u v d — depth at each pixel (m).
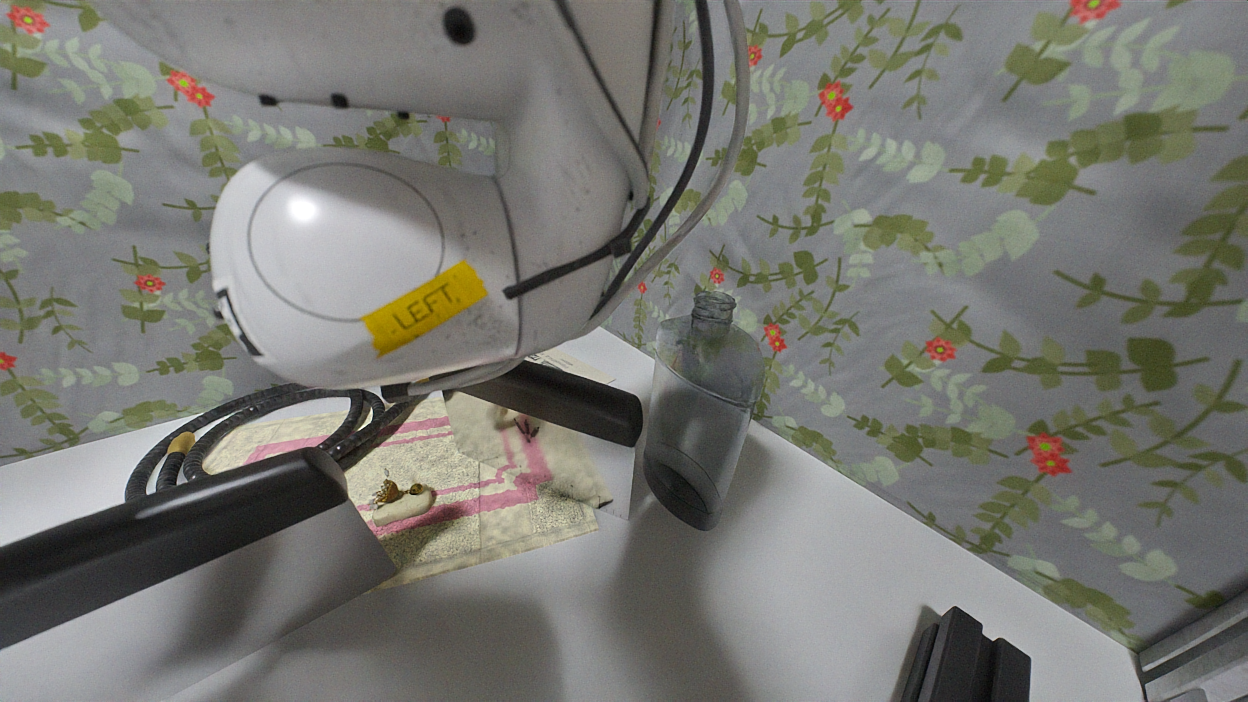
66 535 0.092
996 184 0.186
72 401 0.253
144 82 0.220
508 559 0.227
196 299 0.293
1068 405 0.182
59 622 0.093
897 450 0.272
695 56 0.323
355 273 0.074
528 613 0.197
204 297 0.296
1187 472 0.146
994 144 0.182
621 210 0.107
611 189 0.097
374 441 0.311
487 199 0.101
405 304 0.082
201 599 0.132
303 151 0.076
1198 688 0.129
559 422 0.224
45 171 0.201
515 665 0.172
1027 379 0.196
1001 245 0.192
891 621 0.198
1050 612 0.197
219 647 0.144
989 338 0.208
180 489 0.115
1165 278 0.141
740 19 0.098
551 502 0.268
